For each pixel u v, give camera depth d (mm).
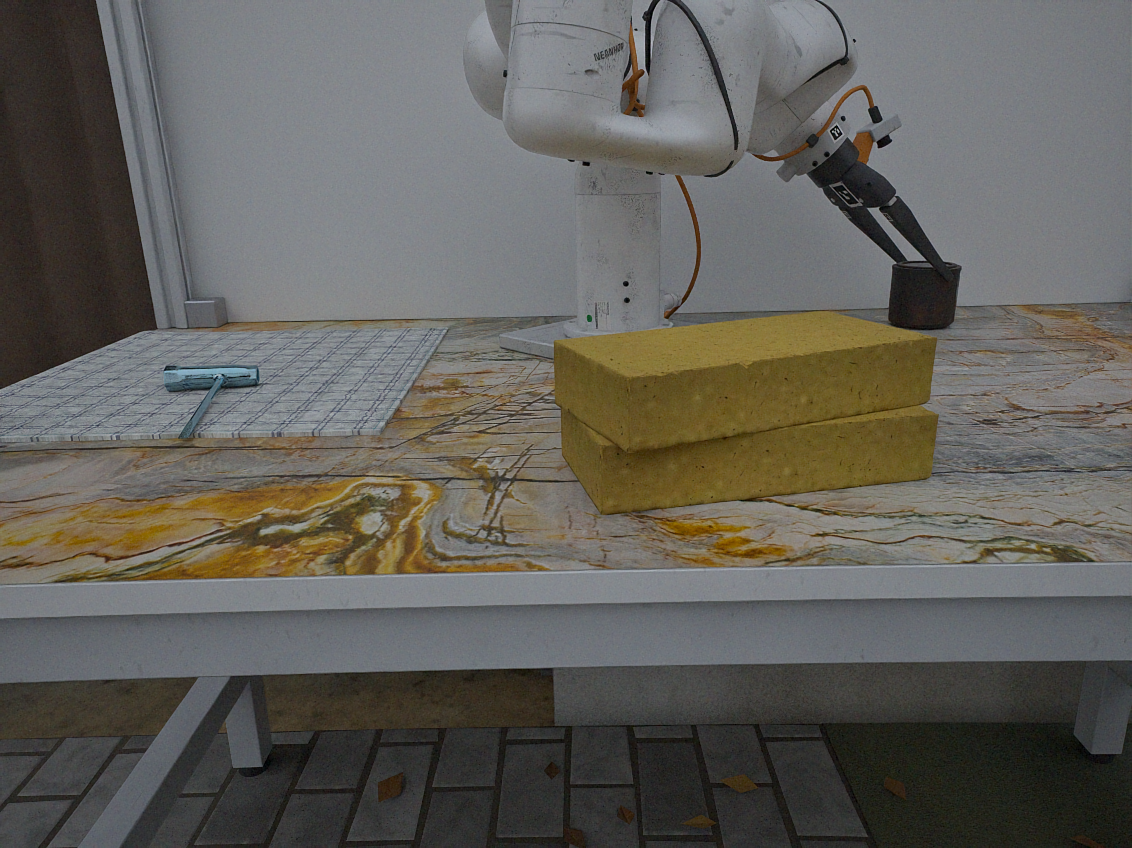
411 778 1312
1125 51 1062
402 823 1225
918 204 1116
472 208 1115
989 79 1070
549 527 502
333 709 1483
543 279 1144
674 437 496
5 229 1370
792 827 1206
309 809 1256
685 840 1186
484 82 782
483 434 673
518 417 714
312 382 826
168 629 471
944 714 1411
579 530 497
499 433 674
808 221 1122
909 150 1095
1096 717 1297
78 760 1375
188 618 469
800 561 454
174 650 475
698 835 1194
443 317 1160
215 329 1116
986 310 1128
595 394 519
